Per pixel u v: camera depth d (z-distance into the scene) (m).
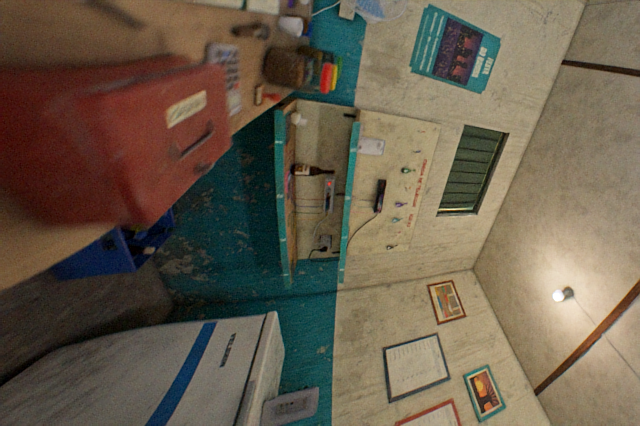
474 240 2.248
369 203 1.515
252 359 0.849
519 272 1.835
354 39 1.068
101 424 0.582
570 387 1.276
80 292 0.729
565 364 1.331
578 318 1.320
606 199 1.281
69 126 0.130
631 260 1.114
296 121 1.006
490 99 1.574
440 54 1.285
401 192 1.589
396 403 1.233
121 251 0.724
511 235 1.984
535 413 1.379
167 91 0.191
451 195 1.936
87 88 0.136
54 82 0.131
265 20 0.511
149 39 0.212
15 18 0.132
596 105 1.407
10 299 0.608
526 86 1.656
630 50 1.240
